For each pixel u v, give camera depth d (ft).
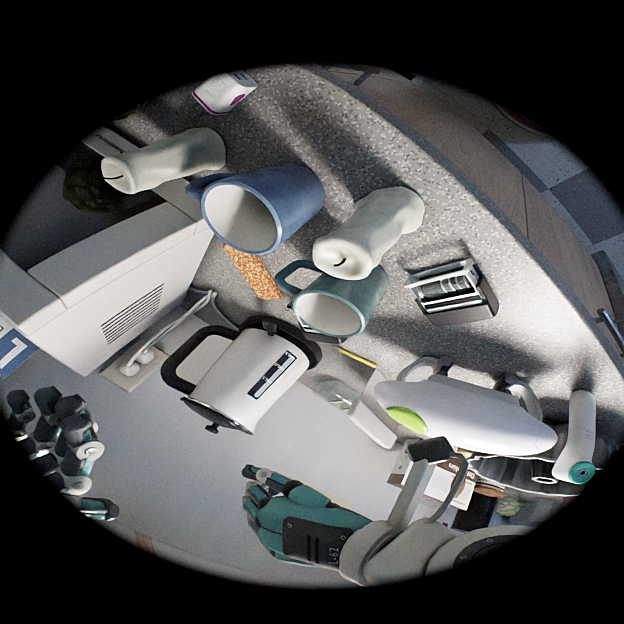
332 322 1.088
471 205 0.732
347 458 2.414
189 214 0.970
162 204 0.929
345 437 2.486
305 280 1.293
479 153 1.660
